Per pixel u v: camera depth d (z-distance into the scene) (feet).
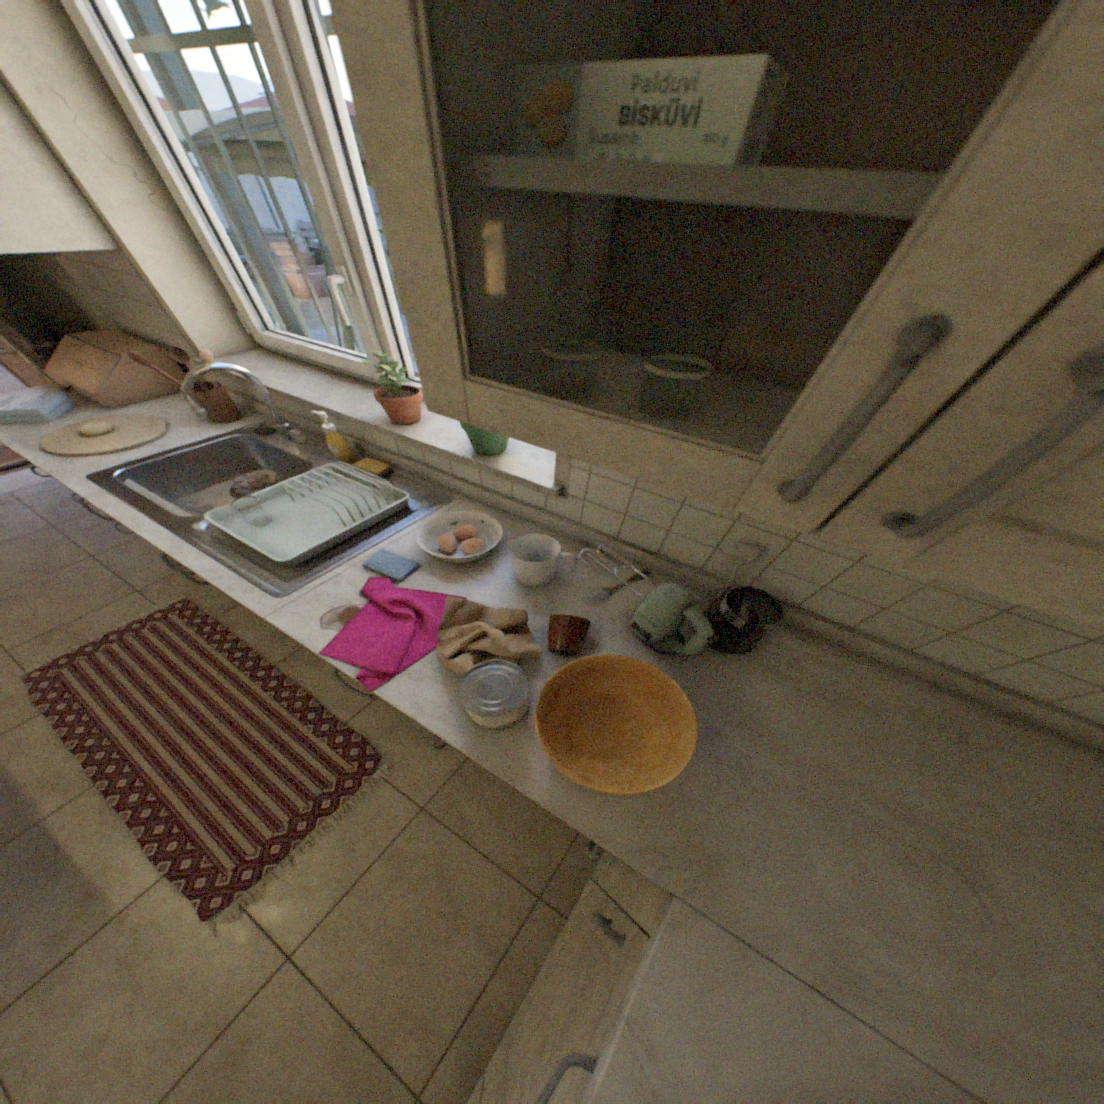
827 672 2.505
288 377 4.243
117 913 3.358
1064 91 0.442
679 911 1.632
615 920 2.310
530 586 2.910
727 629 2.397
